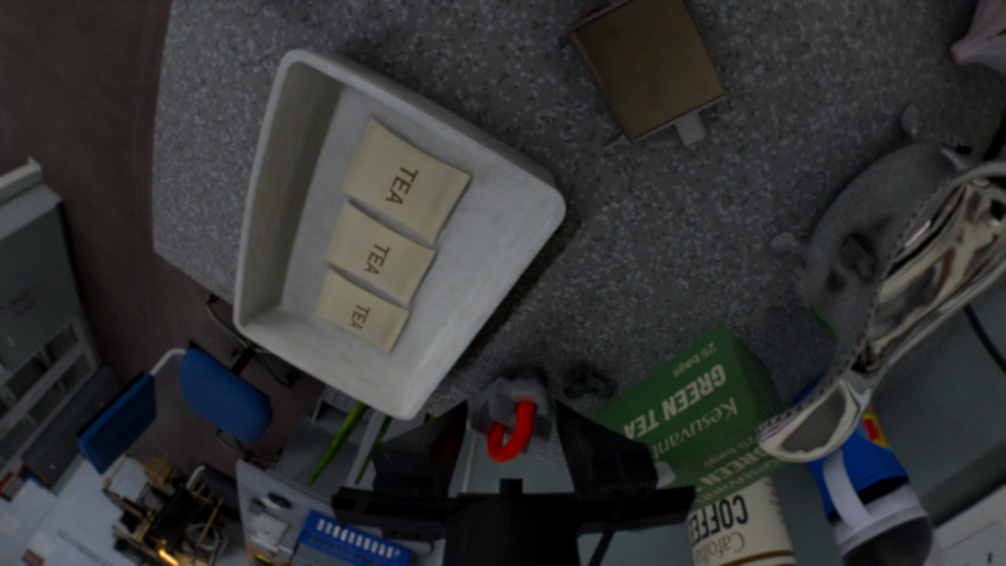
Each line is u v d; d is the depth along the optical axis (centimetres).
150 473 303.9
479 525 13.3
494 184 18.7
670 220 19.2
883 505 15.1
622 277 21.3
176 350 122.1
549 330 23.8
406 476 17.0
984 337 16.0
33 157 117.6
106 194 127.6
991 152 13.2
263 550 157.6
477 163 18.2
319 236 21.2
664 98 13.4
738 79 15.0
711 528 22.9
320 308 23.7
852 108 14.5
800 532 27.1
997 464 14.4
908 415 23.3
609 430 18.7
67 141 112.3
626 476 15.7
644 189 18.5
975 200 11.9
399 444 16.8
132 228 137.2
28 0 73.5
